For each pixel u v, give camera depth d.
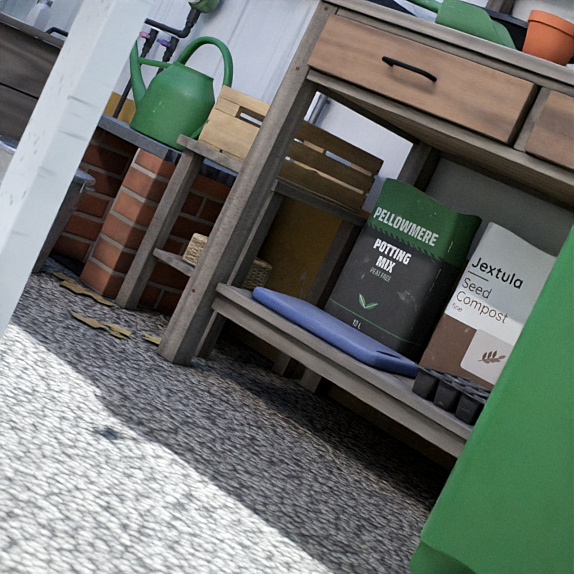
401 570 1.834
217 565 1.502
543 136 2.105
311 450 2.353
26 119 3.660
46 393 1.904
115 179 3.250
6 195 1.282
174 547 1.496
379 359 2.330
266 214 2.711
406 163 2.929
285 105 2.505
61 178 1.286
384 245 2.690
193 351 2.589
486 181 2.865
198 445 2.016
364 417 2.940
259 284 2.942
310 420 2.628
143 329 2.776
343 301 2.730
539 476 1.268
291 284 3.158
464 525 1.295
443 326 2.584
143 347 2.583
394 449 2.730
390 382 2.251
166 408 2.161
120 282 2.969
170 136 2.990
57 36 3.964
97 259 2.973
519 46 2.502
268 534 1.718
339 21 2.439
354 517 2.014
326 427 2.631
